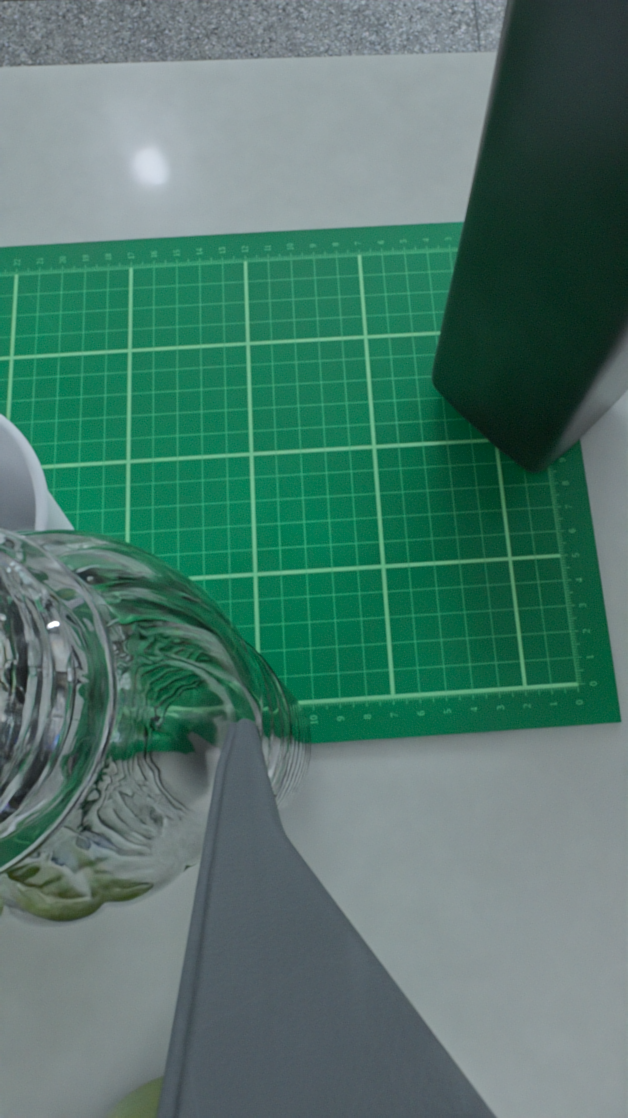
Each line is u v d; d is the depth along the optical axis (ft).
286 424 1.043
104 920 0.893
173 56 4.155
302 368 1.064
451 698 0.952
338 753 0.942
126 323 1.080
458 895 0.901
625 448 1.044
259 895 0.191
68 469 1.025
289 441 1.036
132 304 1.088
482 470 1.027
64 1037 0.862
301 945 0.172
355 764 0.938
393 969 0.881
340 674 0.959
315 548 0.999
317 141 1.168
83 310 1.085
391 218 1.134
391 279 1.100
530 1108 0.846
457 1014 0.870
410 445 1.036
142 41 4.180
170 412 1.046
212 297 1.091
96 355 1.067
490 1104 0.847
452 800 0.928
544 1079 0.854
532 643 0.969
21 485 0.872
